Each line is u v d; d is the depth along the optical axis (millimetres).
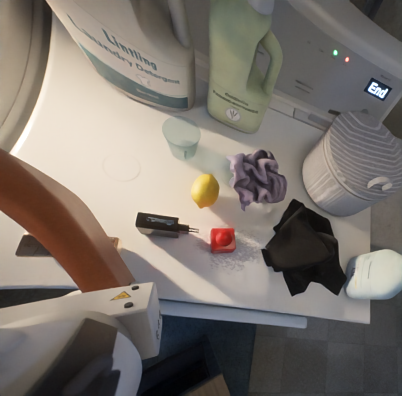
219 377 572
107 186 428
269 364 1334
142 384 977
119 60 418
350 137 487
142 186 451
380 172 497
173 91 459
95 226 280
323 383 1426
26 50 467
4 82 436
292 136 618
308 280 530
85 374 95
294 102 647
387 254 477
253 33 366
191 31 532
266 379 1309
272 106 616
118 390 114
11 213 215
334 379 1458
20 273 368
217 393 563
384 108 660
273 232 532
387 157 517
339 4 533
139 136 470
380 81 605
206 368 1077
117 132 457
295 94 628
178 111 514
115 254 289
